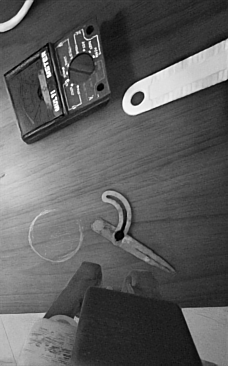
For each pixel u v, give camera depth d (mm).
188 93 183
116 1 186
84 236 274
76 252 286
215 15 170
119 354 51
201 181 212
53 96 204
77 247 283
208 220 221
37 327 87
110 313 64
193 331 1124
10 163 272
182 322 60
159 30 184
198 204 219
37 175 266
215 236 224
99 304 68
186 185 217
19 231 304
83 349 53
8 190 287
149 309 65
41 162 259
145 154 219
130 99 204
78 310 131
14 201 290
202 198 216
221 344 1098
